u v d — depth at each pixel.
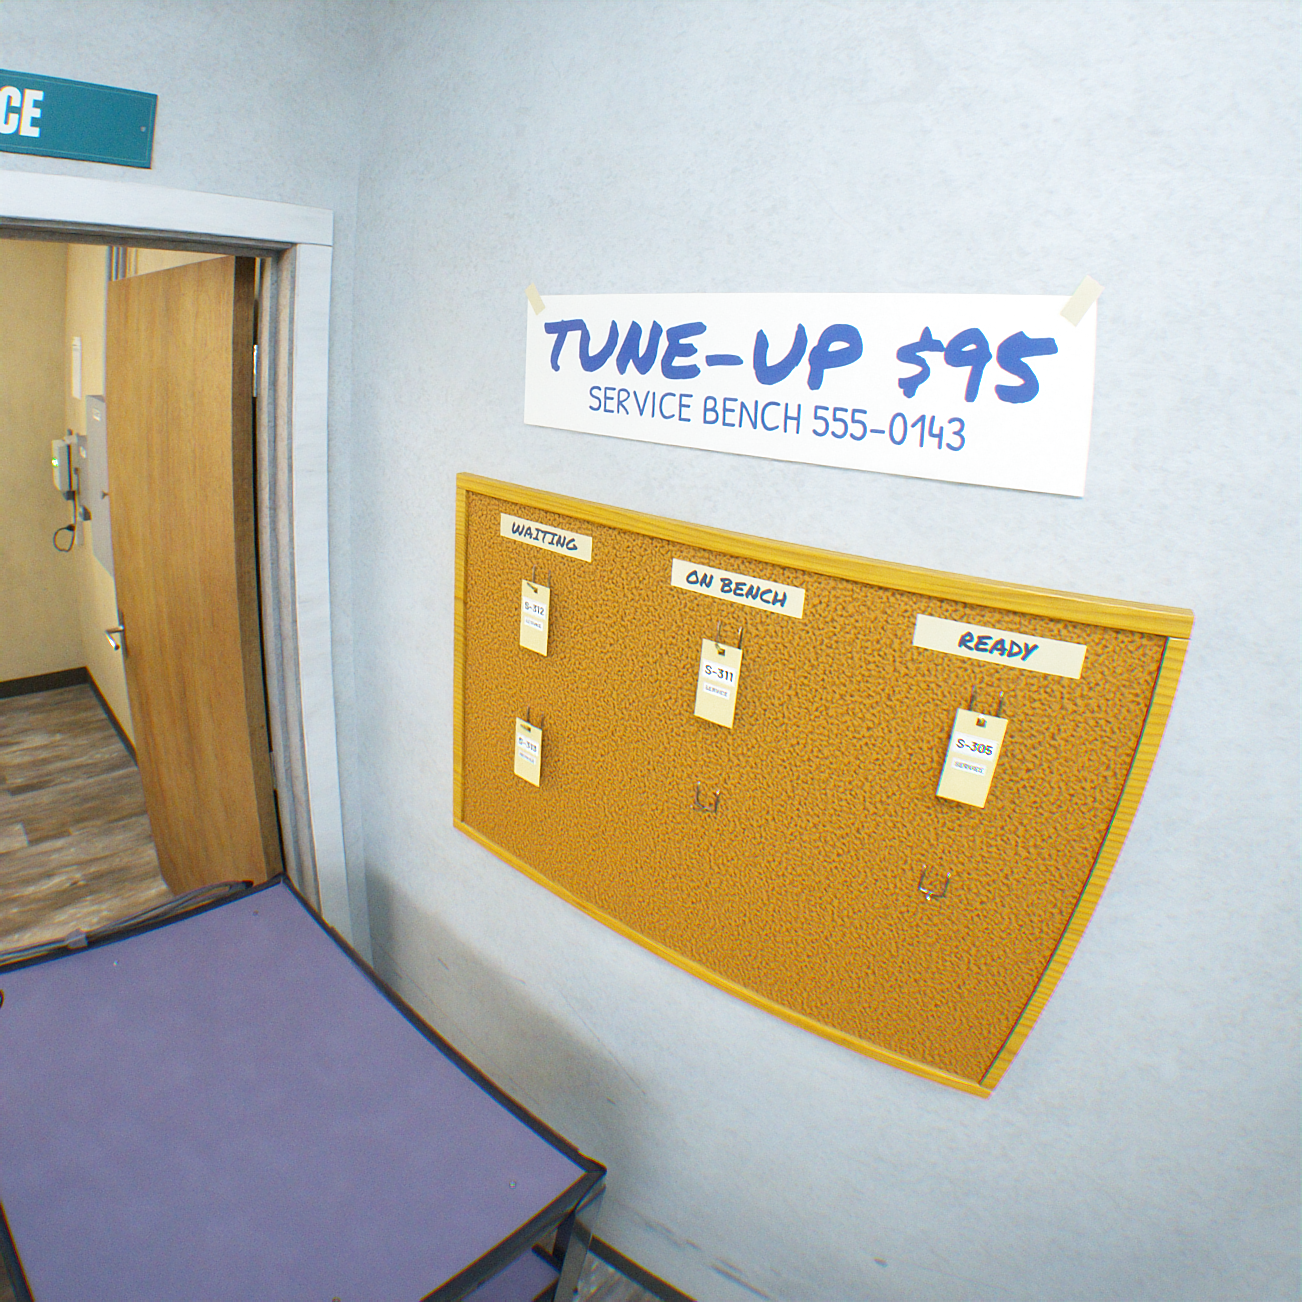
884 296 0.572
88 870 1.846
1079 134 0.447
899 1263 0.395
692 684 0.697
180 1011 0.609
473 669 0.941
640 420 0.759
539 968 0.874
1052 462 0.470
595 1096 0.787
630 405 0.769
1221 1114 0.233
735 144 0.675
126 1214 0.313
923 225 0.547
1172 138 0.393
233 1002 0.643
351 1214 0.374
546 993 0.863
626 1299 0.639
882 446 0.574
